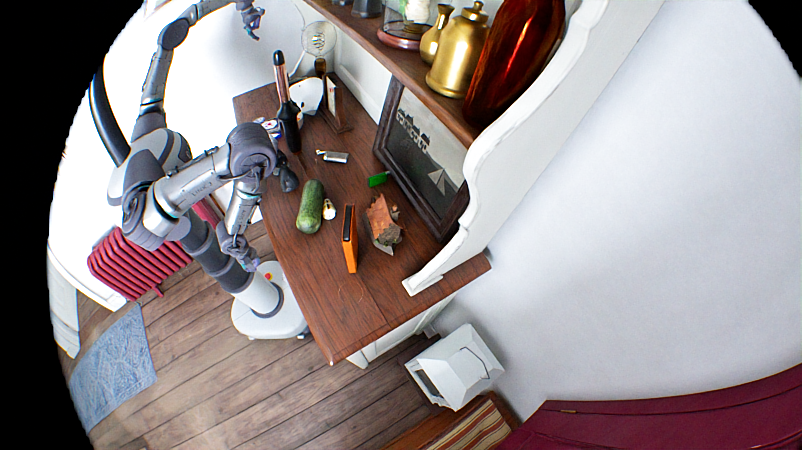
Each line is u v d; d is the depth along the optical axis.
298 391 1.225
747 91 0.121
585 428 0.487
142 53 0.308
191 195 0.315
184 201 0.310
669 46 0.173
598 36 0.158
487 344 0.940
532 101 0.220
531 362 0.744
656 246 0.315
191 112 0.724
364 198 0.636
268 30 0.684
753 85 0.109
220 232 0.453
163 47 0.242
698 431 0.241
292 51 0.842
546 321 0.605
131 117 0.473
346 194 0.629
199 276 1.294
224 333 1.222
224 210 1.296
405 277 0.578
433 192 0.600
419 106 0.521
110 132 0.180
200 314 1.212
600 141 0.319
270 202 0.570
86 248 0.542
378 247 0.583
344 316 0.512
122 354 0.872
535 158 0.330
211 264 0.646
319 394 1.250
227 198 1.250
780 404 0.121
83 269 0.557
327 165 0.652
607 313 0.442
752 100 0.121
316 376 1.285
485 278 0.747
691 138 0.213
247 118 0.662
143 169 0.269
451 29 0.228
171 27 0.217
